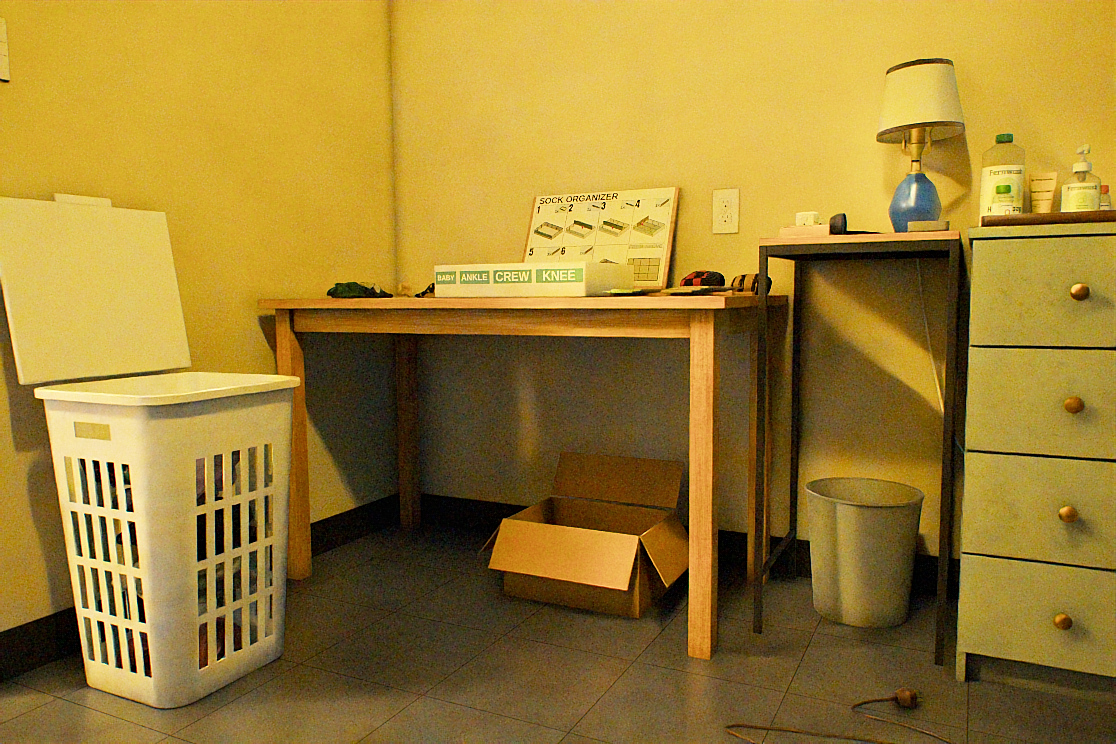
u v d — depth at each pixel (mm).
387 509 2667
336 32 2383
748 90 2122
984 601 1536
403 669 1655
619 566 1862
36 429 1657
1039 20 1826
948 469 1611
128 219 1773
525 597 2034
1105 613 1451
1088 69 1794
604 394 2382
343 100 2419
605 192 2292
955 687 1560
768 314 2054
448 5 2497
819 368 2106
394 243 2654
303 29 2267
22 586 1644
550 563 1930
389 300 1927
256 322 2156
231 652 1594
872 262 2026
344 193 2437
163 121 1889
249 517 1653
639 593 1898
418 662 1686
